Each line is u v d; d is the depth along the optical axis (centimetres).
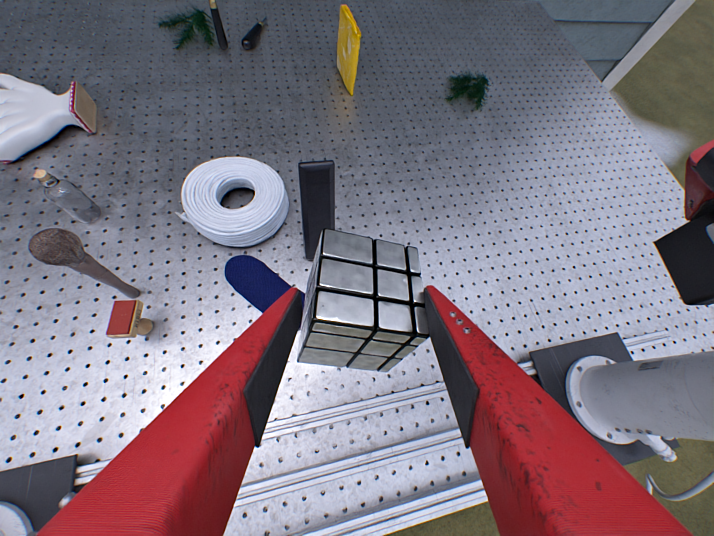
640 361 40.0
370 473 41.2
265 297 49.0
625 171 73.1
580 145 75.0
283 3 84.2
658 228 66.7
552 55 90.5
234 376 8.9
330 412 41.8
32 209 50.6
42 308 44.6
